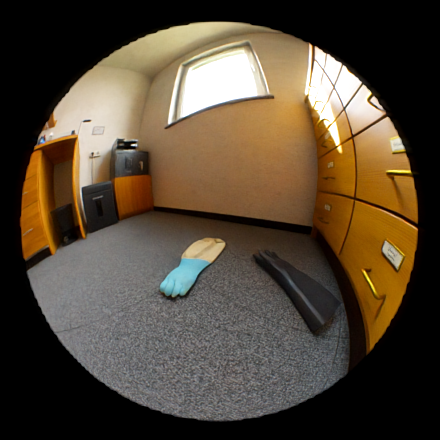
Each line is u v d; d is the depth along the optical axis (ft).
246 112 1.760
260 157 2.030
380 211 0.194
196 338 0.501
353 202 0.540
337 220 0.842
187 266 1.158
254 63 0.947
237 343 0.464
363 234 0.380
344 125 0.354
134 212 3.550
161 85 2.224
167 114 2.647
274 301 0.772
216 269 1.244
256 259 1.334
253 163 2.140
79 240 1.453
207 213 3.013
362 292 0.218
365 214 0.368
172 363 0.277
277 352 0.334
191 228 2.424
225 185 2.589
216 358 0.357
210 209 2.979
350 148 0.419
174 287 0.862
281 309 0.678
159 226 2.538
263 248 1.629
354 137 0.295
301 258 1.287
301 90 0.883
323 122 0.750
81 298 0.387
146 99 2.840
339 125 0.436
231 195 2.596
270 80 1.074
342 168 0.661
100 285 0.695
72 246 1.130
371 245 0.268
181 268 1.114
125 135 3.030
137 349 0.288
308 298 0.590
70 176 1.380
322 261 1.125
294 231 2.100
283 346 0.364
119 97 1.580
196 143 2.571
